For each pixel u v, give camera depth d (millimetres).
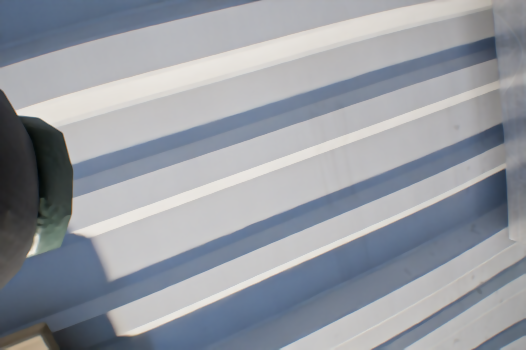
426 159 332
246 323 304
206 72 247
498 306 414
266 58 261
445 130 333
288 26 246
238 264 283
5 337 221
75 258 250
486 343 420
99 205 242
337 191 308
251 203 285
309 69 279
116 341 269
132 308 263
